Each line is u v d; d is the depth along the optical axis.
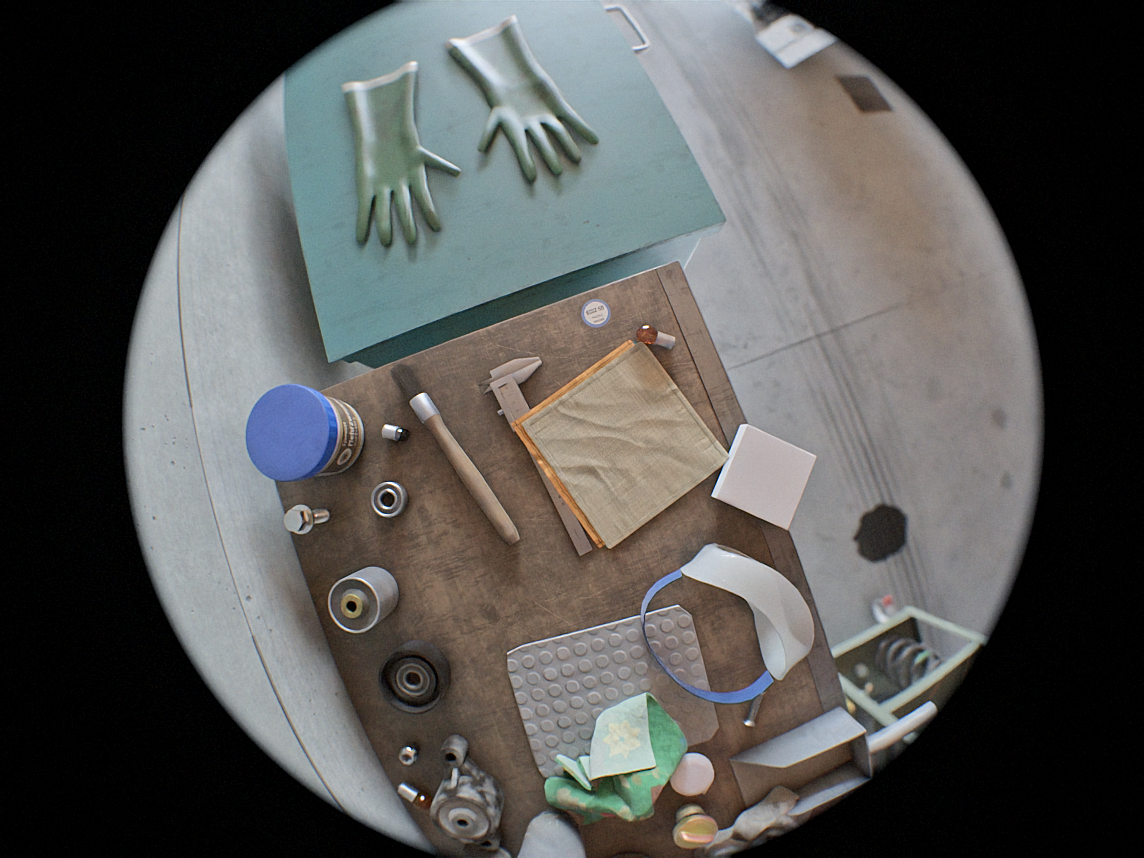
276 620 0.375
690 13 1.566
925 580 1.309
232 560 0.351
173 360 0.350
